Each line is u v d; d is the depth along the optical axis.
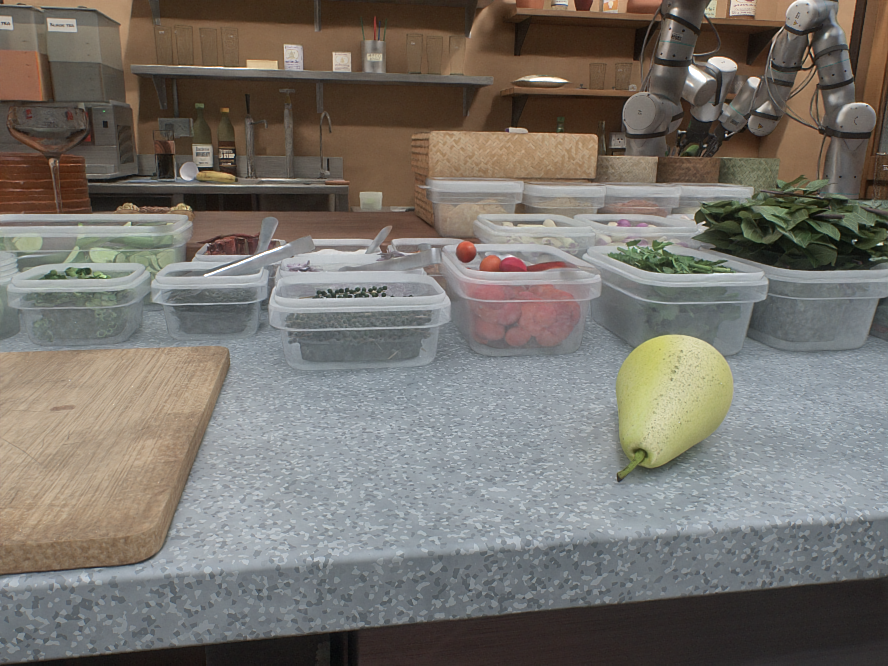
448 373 0.560
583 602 0.339
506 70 3.097
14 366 0.512
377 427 0.452
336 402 0.494
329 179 2.967
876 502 0.367
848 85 2.467
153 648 0.307
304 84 2.972
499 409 0.486
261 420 0.460
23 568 0.293
